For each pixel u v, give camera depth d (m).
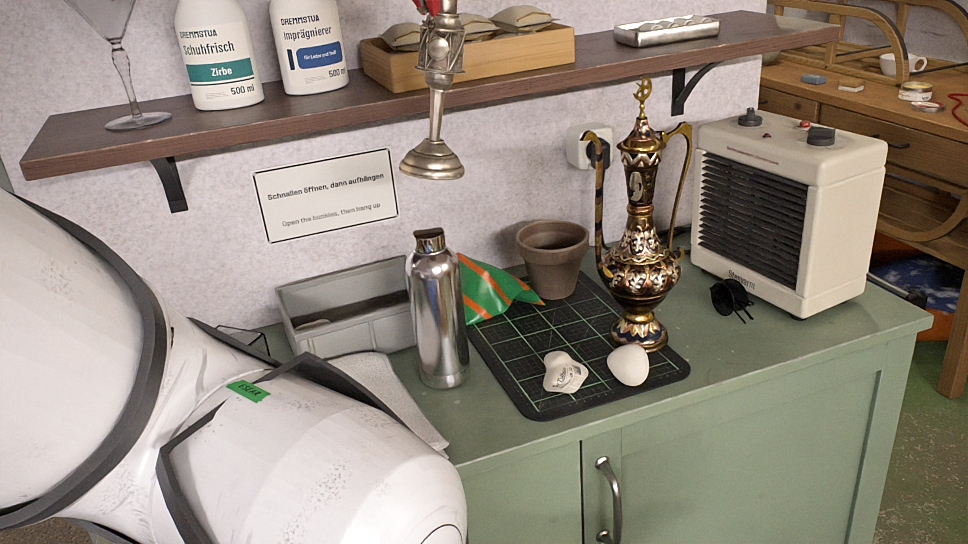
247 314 1.159
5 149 0.953
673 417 0.961
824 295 1.039
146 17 0.949
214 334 0.399
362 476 0.312
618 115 1.248
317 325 1.057
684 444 1.002
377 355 1.018
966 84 2.352
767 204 1.036
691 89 1.240
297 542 0.302
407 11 1.059
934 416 2.169
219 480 0.326
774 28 1.079
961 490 1.910
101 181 1.008
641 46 1.029
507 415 0.924
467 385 0.987
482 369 1.017
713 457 1.034
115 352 0.263
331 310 1.167
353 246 1.175
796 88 2.508
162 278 1.090
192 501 0.331
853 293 1.071
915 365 2.393
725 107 1.317
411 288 0.926
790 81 2.557
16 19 0.902
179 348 0.356
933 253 2.301
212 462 0.333
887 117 2.190
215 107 0.895
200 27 0.853
